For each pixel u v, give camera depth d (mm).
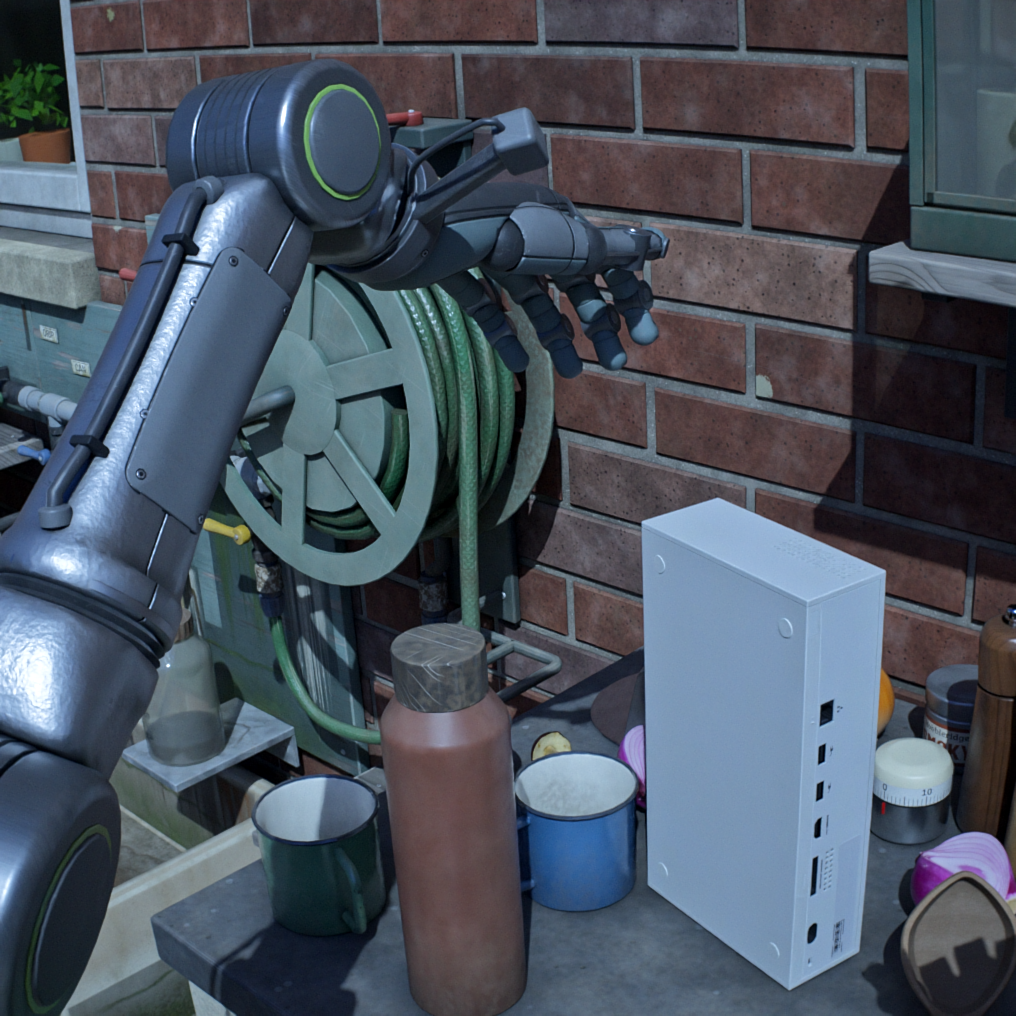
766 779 881
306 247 610
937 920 878
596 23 1288
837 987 910
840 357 1219
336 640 1833
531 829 998
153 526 548
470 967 890
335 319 1326
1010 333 1064
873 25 1097
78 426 554
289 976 958
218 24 1669
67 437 555
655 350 1360
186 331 564
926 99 906
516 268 727
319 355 1348
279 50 1612
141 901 1773
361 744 1878
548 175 1391
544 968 954
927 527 1212
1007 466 1137
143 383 554
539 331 855
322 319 1339
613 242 768
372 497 1355
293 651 1911
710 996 914
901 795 1034
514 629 1619
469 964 889
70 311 2070
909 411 1187
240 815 2029
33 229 2249
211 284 572
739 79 1201
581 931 989
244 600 1959
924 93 905
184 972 1014
